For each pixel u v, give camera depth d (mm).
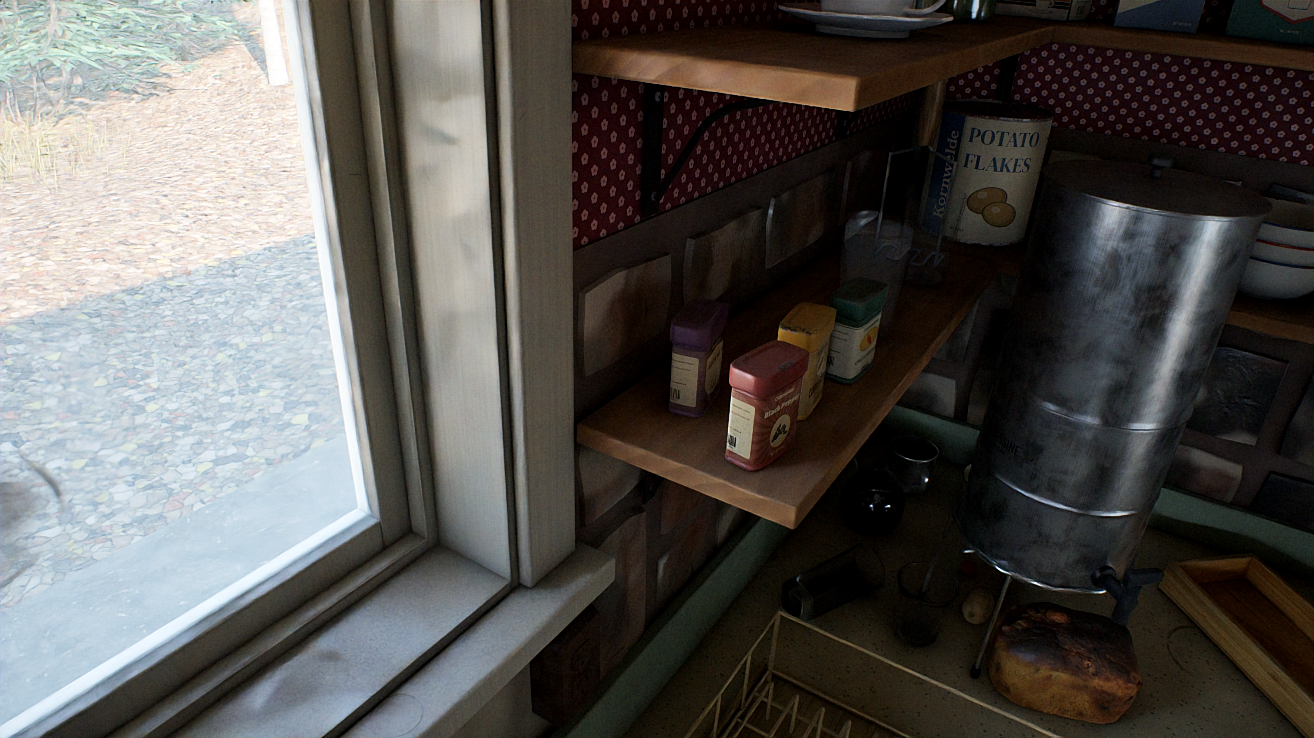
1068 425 886
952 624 1131
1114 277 806
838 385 767
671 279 782
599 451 749
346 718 570
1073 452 893
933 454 1417
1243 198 802
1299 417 1174
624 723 939
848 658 1070
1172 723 989
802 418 705
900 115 1247
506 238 563
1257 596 1182
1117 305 814
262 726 559
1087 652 970
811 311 709
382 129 560
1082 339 846
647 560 918
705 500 1014
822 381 733
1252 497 1256
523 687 770
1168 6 965
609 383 739
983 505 1008
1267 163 1091
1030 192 1144
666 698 1002
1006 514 974
